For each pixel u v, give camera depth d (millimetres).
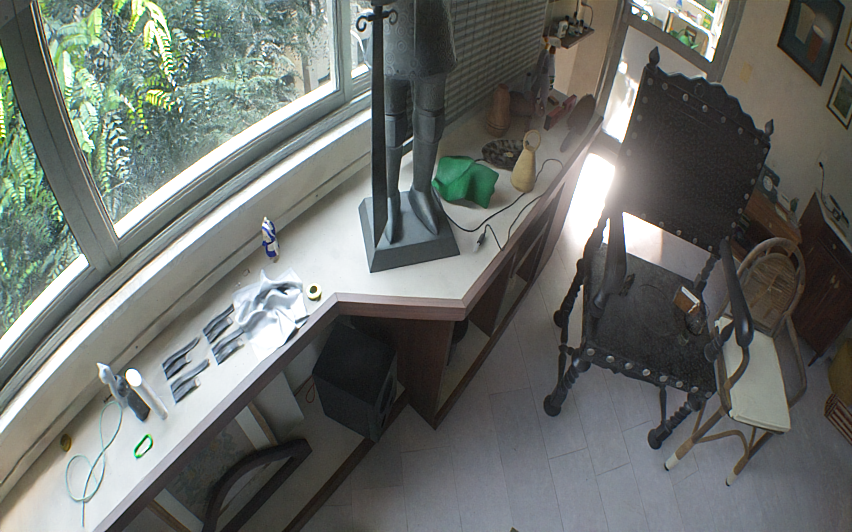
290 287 871
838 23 900
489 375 1620
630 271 1384
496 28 1197
